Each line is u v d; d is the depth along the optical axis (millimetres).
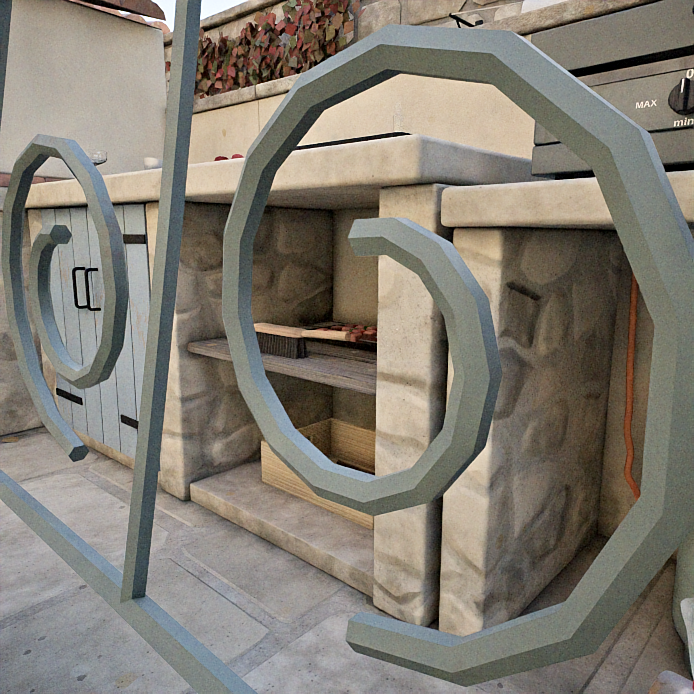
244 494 1533
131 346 1675
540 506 1143
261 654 1029
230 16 4028
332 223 1891
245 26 3984
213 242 1560
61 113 2130
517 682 968
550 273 1038
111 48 2234
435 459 115
